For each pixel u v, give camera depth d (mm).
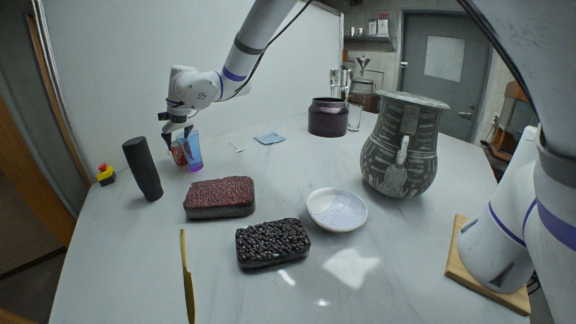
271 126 1042
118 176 560
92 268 213
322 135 869
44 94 515
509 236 151
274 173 589
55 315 103
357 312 212
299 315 217
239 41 377
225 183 457
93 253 246
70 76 327
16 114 383
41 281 496
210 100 467
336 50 1339
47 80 517
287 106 1210
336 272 284
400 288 235
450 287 207
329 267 295
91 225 316
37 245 595
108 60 420
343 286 258
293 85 1174
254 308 226
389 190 405
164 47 568
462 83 1163
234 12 702
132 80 528
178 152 602
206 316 203
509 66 85
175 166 636
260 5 293
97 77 412
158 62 579
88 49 342
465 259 224
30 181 512
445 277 228
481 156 687
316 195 432
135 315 170
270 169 612
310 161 658
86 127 439
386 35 1317
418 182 361
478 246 206
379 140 414
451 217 361
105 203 408
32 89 439
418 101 304
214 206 386
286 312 222
